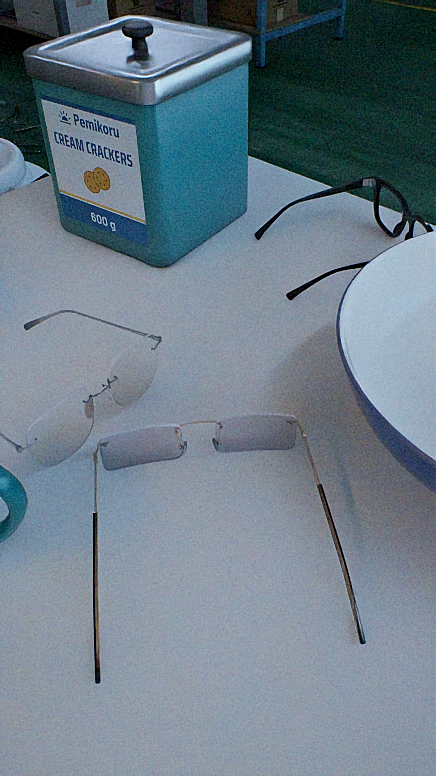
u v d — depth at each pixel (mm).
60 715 332
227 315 578
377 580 384
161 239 614
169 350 544
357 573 388
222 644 358
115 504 429
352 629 362
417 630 361
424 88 3102
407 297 491
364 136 2702
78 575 391
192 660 352
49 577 390
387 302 479
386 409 425
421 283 496
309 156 2570
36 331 567
